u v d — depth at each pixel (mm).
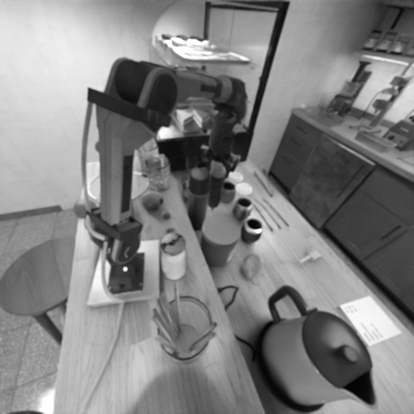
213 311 435
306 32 1562
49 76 1222
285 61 1660
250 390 349
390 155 1405
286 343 400
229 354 382
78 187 1812
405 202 1317
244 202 837
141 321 410
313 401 386
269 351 455
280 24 719
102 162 287
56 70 1213
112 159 273
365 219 1574
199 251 543
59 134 1457
